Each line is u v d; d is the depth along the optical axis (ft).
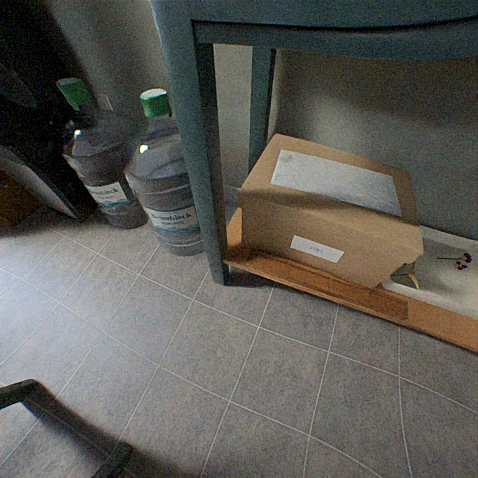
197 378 1.816
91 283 2.335
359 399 1.684
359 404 1.663
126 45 1.805
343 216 1.328
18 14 1.720
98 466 1.463
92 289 2.292
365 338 1.987
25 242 2.677
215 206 1.328
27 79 1.807
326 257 1.635
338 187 1.482
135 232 2.758
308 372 1.835
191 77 0.712
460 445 1.546
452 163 1.544
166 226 2.060
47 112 1.975
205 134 0.915
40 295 2.233
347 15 0.445
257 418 1.629
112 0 1.603
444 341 1.941
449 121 1.369
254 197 1.419
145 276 2.400
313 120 1.762
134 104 2.315
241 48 1.506
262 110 1.657
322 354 1.923
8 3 1.680
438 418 1.616
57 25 1.946
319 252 1.623
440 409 1.647
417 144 1.540
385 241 1.233
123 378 1.788
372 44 0.487
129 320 2.108
